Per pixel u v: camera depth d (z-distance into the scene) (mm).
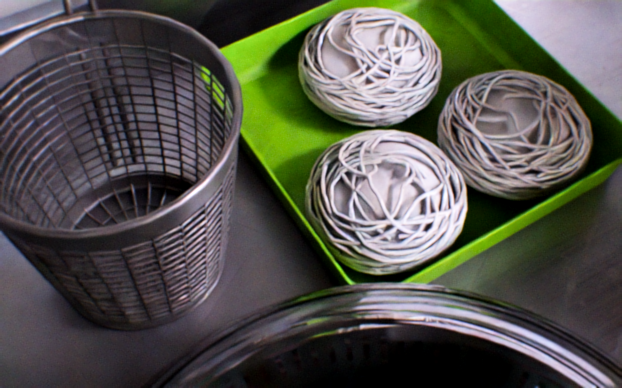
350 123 529
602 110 510
